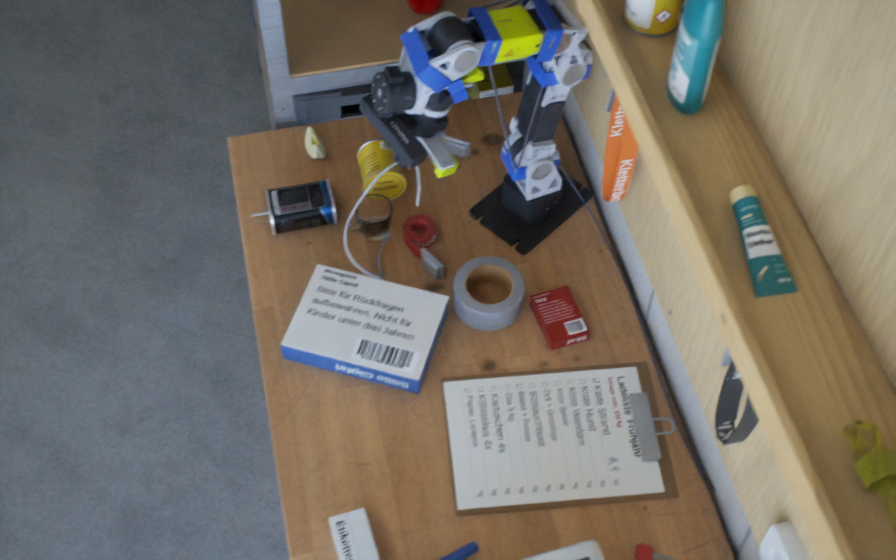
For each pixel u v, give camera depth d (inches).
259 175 78.26
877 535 38.09
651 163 48.12
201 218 119.32
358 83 80.35
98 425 104.77
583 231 75.48
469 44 60.93
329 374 68.85
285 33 80.95
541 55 63.50
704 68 47.23
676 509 63.76
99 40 135.43
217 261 116.00
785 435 39.31
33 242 117.35
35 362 108.76
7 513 99.58
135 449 103.33
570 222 75.92
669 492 64.24
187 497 100.57
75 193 121.29
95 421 105.02
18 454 102.98
